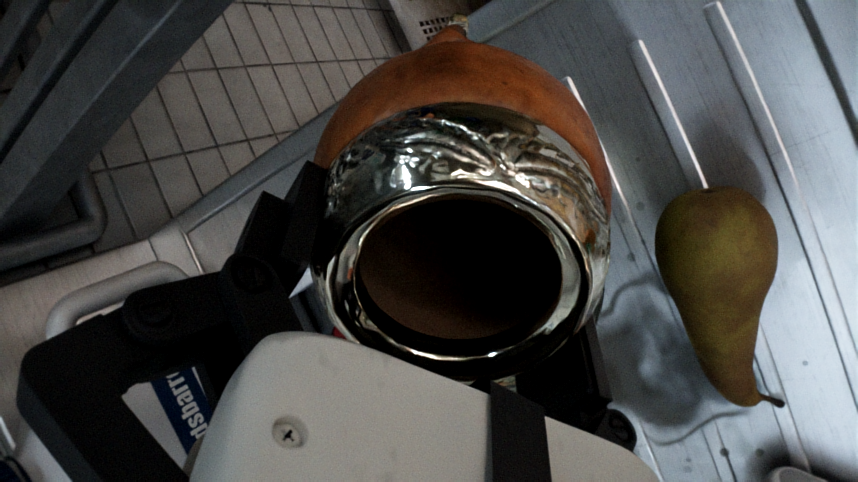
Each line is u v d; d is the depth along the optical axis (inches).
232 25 31.15
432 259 8.65
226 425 3.55
